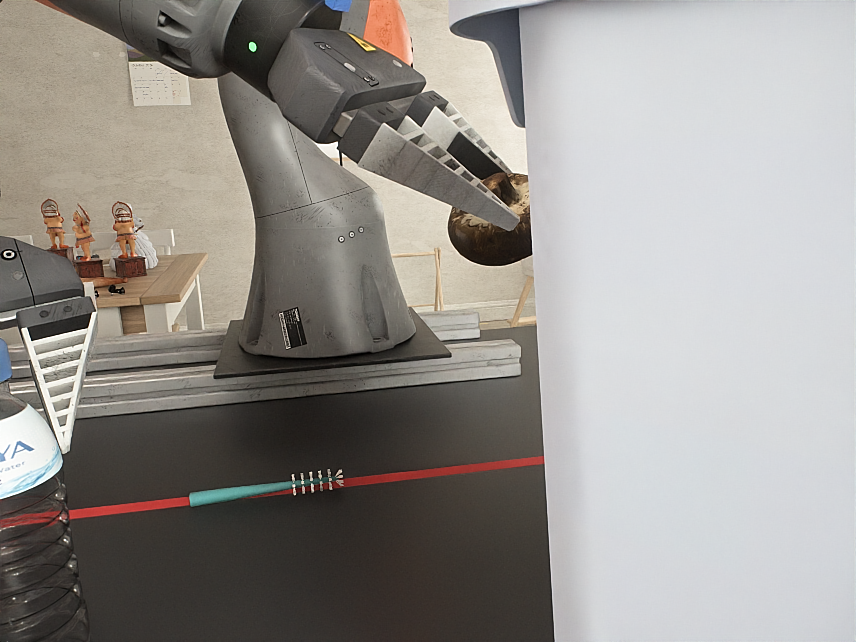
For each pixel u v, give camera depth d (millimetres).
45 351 403
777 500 160
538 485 623
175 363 1026
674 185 157
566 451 194
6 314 402
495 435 735
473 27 209
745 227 150
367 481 641
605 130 164
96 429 789
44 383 386
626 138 161
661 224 161
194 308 2635
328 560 519
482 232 355
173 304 2052
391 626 445
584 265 175
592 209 170
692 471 171
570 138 170
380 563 513
